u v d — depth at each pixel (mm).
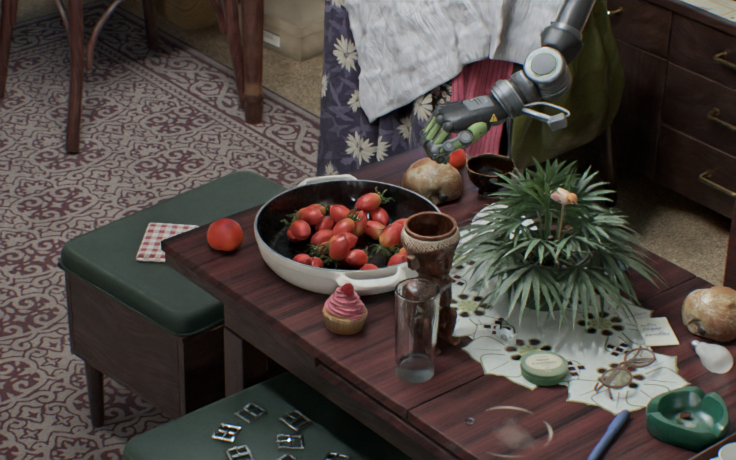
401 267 2818
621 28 4174
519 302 2720
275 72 4970
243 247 2976
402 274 2807
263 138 4612
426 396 2616
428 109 3745
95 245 3324
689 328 2767
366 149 3914
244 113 4735
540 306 2723
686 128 4115
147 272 3242
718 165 4075
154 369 3257
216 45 5120
